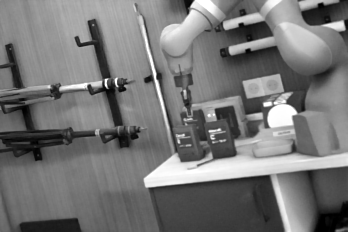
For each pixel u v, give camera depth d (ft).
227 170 7.326
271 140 8.072
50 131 10.729
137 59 9.975
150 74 9.886
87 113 10.627
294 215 7.439
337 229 7.352
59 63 10.803
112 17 10.119
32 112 11.264
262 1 7.318
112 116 10.237
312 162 6.786
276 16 7.169
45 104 11.083
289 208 7.319
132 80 9.614
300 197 7.889
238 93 9.152
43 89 10.411
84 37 10.458
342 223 7.470
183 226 7.806
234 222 7.433
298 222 7.523
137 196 10.311
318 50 6.737
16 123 11.500
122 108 10.244
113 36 10.156
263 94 8.926
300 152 7.122
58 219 11.048
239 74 9.107
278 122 8.107
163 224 7.955
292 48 6.844
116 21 10.089
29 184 11.525
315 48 6.742
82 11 10.412
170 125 9.815
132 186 10.337
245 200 7.322
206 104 9.016
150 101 9.949
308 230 7.851
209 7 7.620
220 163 7.688
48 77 10.969
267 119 8.198
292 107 8.048
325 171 8.523
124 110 10.228
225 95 9.264
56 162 11.121
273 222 7.175
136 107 10.100
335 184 8.474
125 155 10.331
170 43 7.651
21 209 11.711
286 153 7.286
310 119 6.833
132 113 10.155
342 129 6.736
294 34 6.884
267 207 7.190
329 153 6.759
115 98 10.206
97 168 10.665
